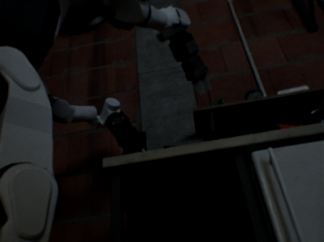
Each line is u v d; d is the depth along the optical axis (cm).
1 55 88.3
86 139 194.7
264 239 91.6
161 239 151.6
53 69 236.5
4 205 67.1
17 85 86.5
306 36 217.7
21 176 70.8
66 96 218.5
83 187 176.1
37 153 81.3
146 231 143.8
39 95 88.1
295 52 210.6
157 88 207.4
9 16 97.7
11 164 74.5
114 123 156.3
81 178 179.5
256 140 106.2
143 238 147.3
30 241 65.3
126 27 110.4
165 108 196.8
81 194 173.8
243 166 105.5
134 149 121.0
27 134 82.9
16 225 65.1
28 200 68.7
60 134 200.0
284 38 219.7
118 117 157.6
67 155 189.9
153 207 129.7
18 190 68.8
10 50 90.8
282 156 102.5
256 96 175.4
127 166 109.3
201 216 138.0
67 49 247.9
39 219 67.6
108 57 235.2
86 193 173.7
